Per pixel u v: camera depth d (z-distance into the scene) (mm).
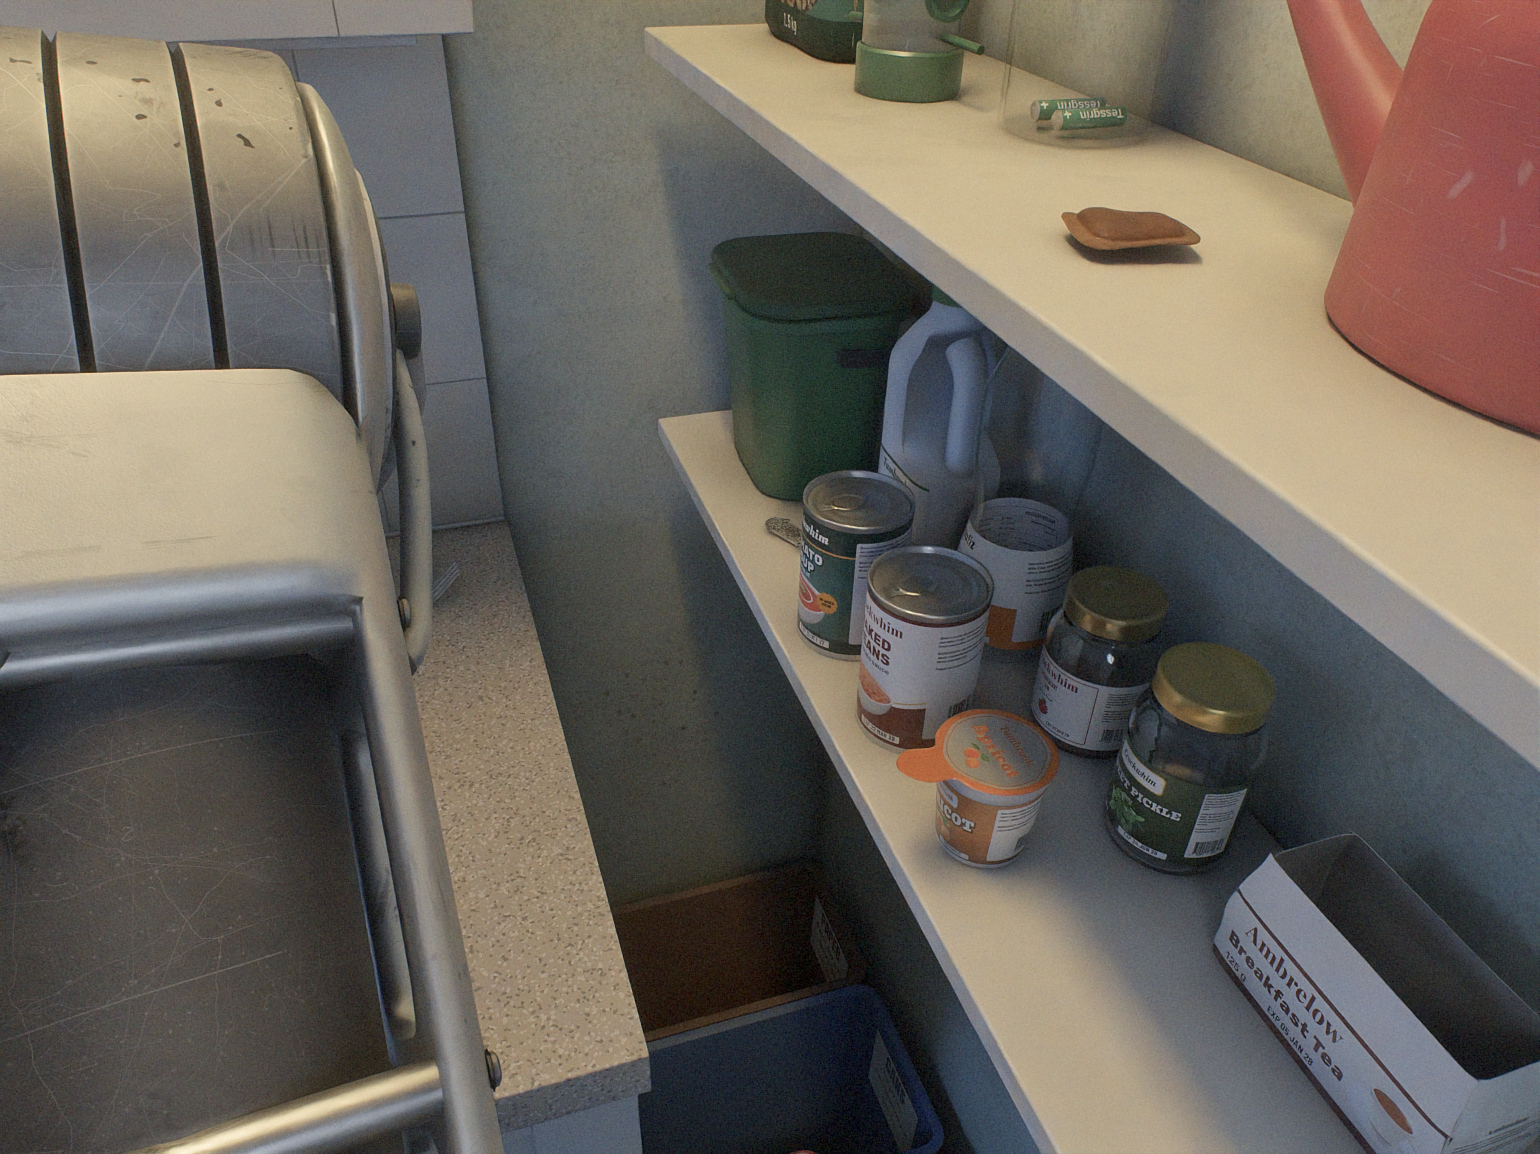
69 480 156
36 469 155
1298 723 619
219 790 160
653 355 1079
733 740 1408
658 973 1508
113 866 150
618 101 940
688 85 778
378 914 205
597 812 1403
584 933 715
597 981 687
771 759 1450
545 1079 634
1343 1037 497
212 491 163
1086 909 604
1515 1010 479
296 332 178
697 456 1008
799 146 595
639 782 1397
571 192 969
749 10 932
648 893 1521
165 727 159
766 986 1600
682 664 1311
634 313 1049
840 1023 1357
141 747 156
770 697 1387
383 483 258
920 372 795
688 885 1539
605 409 1095
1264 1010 547
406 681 171
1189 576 689
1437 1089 455
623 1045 652
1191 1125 507
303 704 178
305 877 165
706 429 1052
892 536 722
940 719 682
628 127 954
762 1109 1404
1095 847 640
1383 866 535
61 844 149
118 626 154
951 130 620
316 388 178
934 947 598
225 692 166
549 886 745
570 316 1031
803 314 829
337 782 183
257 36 570
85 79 172
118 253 165
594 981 687
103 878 149
